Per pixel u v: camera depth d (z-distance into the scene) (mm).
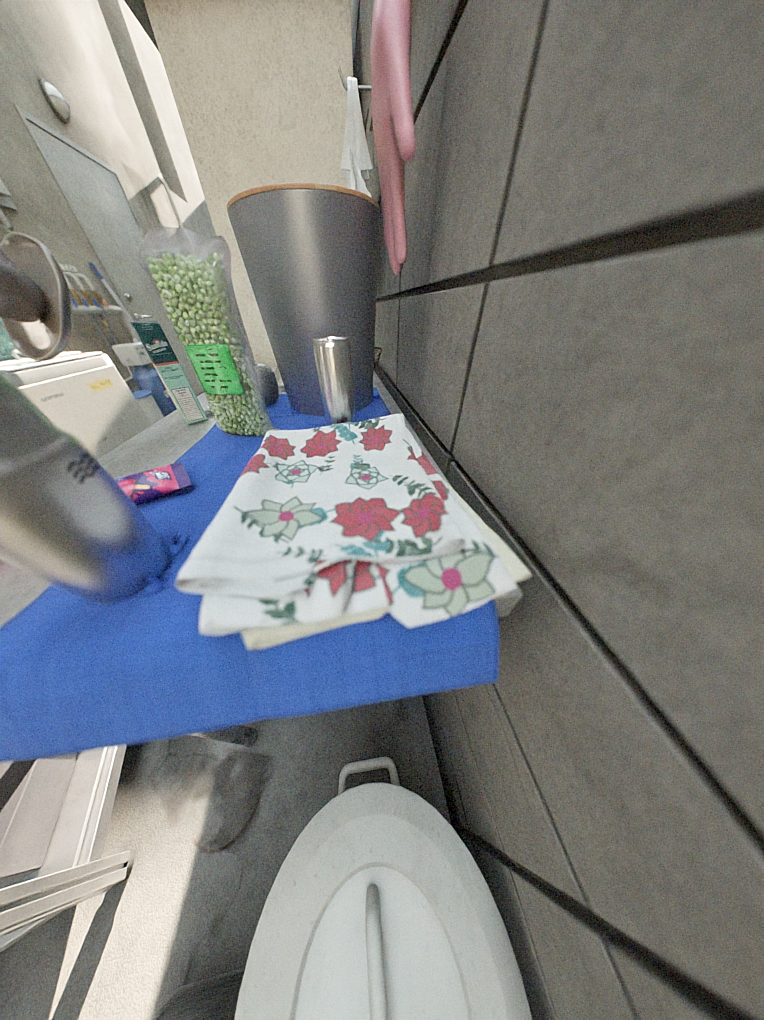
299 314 388
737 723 99
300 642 169
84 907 506
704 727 110
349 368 357
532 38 157
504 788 298
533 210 170
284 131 712
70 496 143
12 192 1408
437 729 604
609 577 145
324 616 164
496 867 346
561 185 148
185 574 164
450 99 257
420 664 177
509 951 284
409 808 364
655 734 129
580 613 177
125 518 174
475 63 213
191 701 165
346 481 279
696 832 116
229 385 377
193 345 346
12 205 1391
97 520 157
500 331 217
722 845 108
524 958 294
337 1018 253
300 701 173
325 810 370
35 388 976
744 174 84
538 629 209
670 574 116
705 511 102
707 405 98
